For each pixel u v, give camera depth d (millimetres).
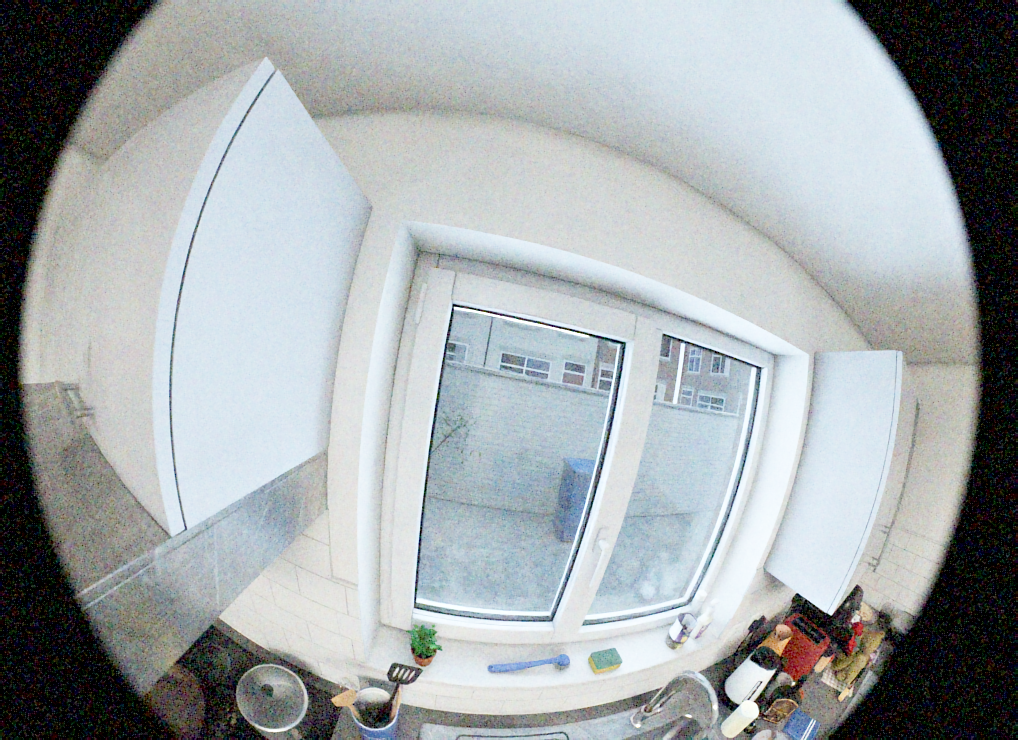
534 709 435
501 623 578
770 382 638
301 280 277
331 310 366
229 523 170
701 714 293
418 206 422
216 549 143
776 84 146
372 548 503
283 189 199
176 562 88
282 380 271
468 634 547
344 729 255
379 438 514
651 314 599
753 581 487
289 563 394
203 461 145
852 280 379
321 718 255
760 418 637
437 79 346
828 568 263
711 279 464
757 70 148
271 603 385
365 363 417
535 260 511
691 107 278
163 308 98
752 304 475
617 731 331
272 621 383
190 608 83
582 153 443
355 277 415
